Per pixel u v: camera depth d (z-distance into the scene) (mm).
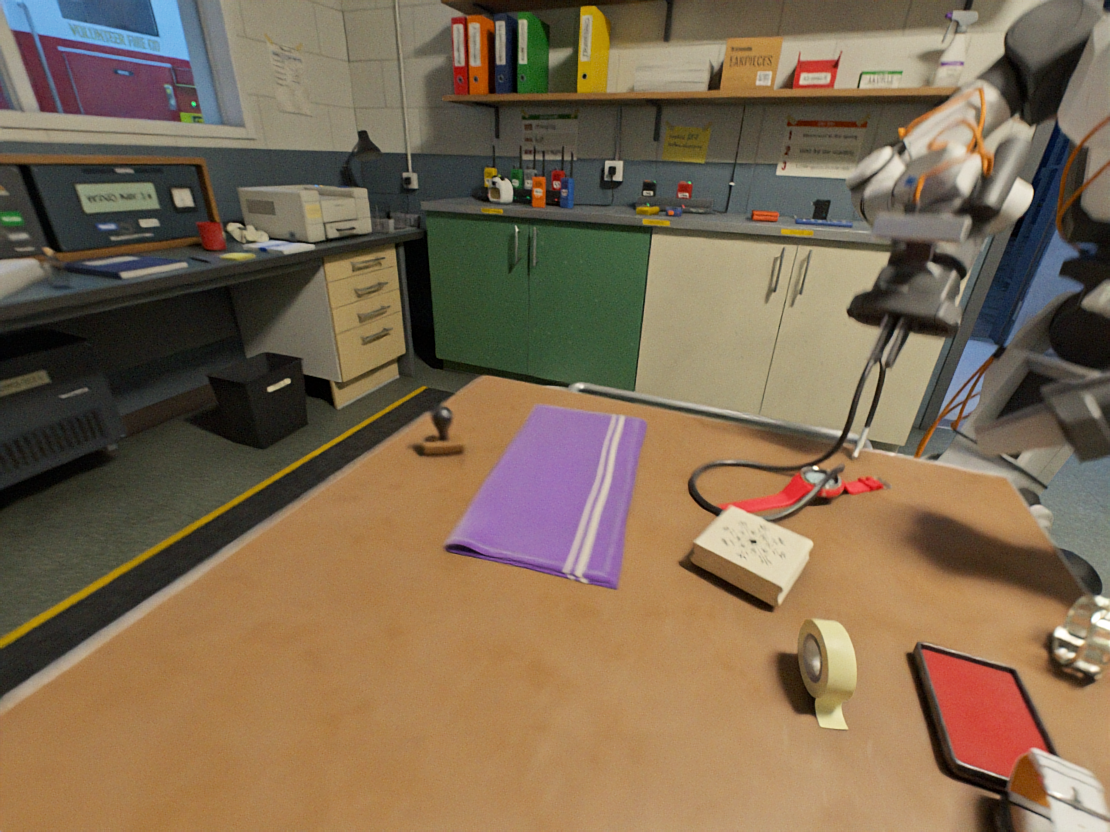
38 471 1667
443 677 400
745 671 412
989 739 358
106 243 1771
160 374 2243
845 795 333
